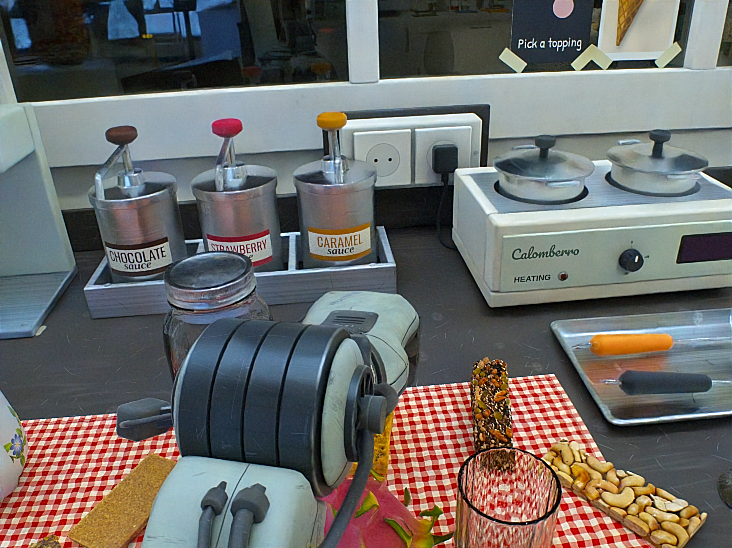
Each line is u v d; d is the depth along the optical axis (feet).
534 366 2.144
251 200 2.430
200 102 2.978
